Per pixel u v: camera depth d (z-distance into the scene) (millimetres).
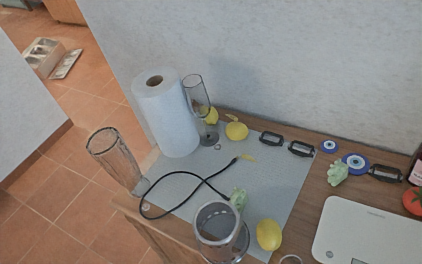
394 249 580
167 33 892
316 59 693
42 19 4213
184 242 700
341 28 613
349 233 616
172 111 756
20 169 2178
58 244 1746
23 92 2074
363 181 709
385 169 718
